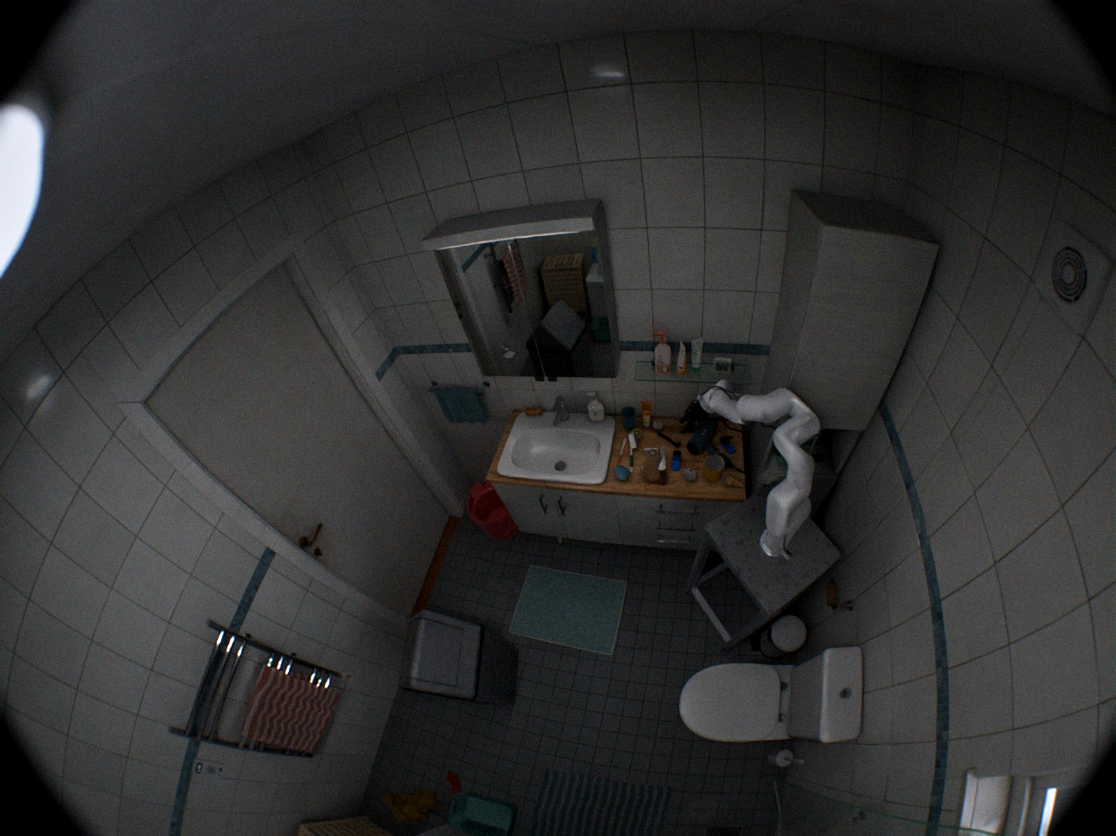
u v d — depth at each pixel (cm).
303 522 147.5
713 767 134.3
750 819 107.1
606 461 177.3
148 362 72.7
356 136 113.6
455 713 175.8
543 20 51.4
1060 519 29.6
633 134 102.1
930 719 49.8
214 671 82.7
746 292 133.7
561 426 197.0
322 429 160.6
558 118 102.6
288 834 77.2
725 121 91.4
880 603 98.4
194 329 88.6
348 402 177.0
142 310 68.4
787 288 118.5
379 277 165.2
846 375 110.4
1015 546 42.0
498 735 165.0
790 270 113.2
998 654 36.6
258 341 123.3
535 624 209.7
